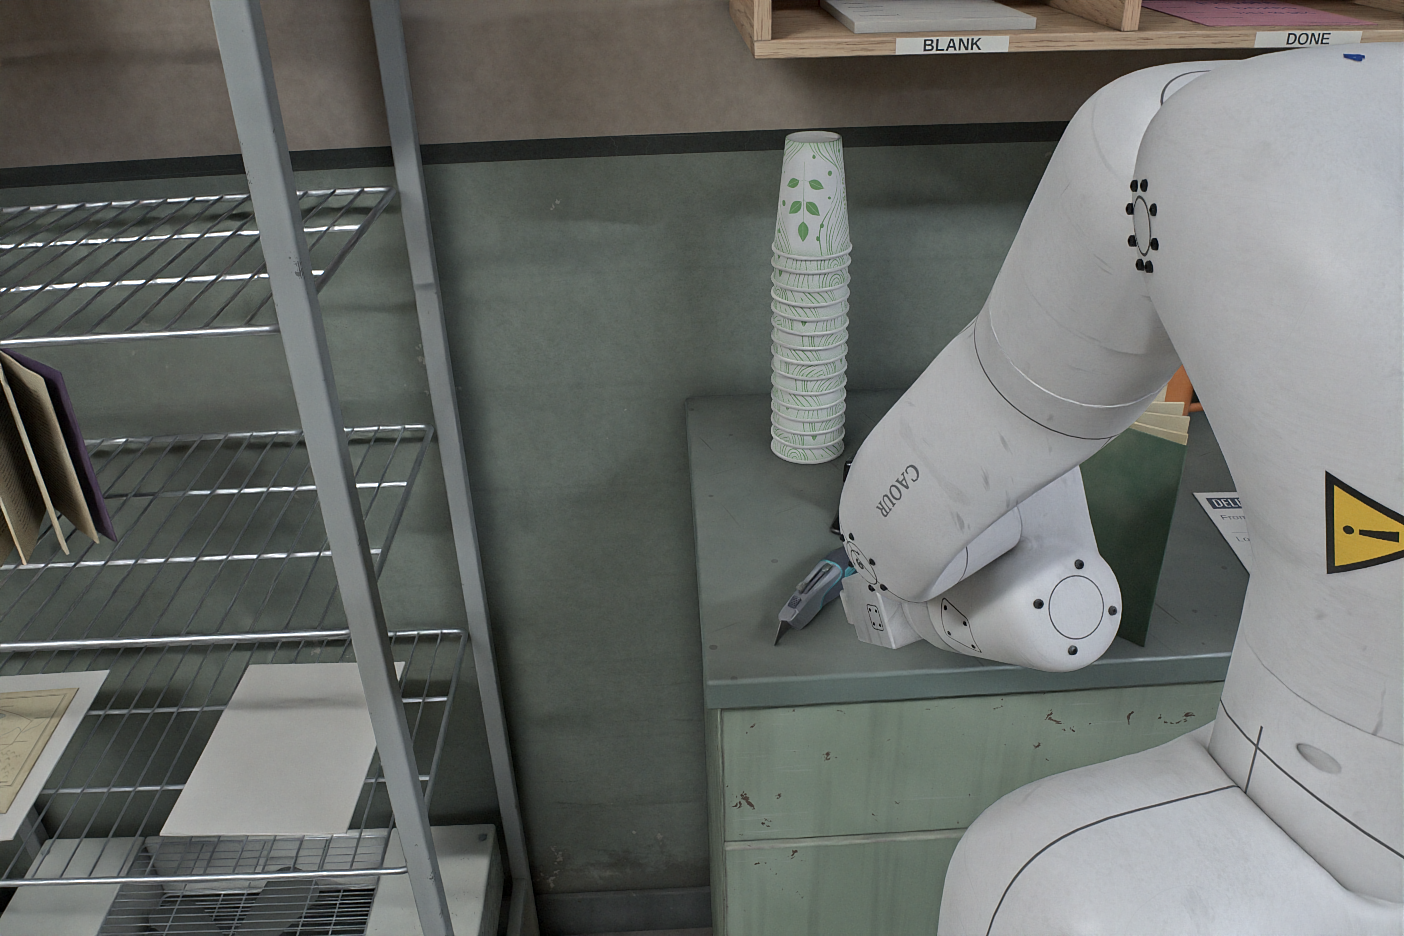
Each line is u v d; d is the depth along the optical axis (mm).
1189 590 948
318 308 789
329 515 853
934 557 531
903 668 870
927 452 505
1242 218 234
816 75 1147
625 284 1252
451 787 1625
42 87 1117
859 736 914
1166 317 272
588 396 1319
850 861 988
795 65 1141
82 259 962
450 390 1260
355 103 1141
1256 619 279
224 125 1146
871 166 1196
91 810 1623
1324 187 223
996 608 602
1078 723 917
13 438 1061
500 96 1144
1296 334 227
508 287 1248
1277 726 274
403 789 999
